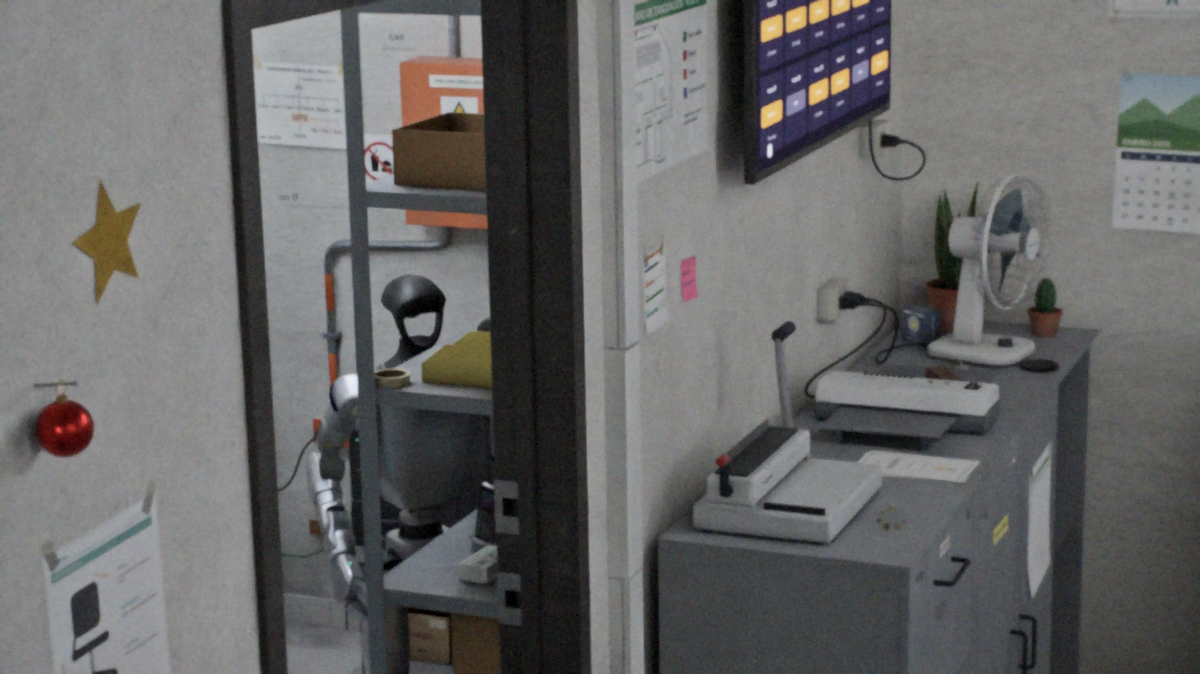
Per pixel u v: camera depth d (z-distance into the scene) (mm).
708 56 4188
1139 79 5265
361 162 4037
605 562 3903
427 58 5897
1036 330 5355
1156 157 5292
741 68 4365
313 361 6293
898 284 5581
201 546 2690
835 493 4106
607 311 3802
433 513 4849
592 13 3665
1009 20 5347
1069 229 5409
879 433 4519
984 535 4404
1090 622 5618
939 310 5397
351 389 4712
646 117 3915
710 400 4346
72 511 2442
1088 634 5627
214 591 2724
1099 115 5319
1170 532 5488
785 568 3964
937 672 4128
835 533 4005
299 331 6288
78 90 2394
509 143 3614
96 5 2412
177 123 2573
